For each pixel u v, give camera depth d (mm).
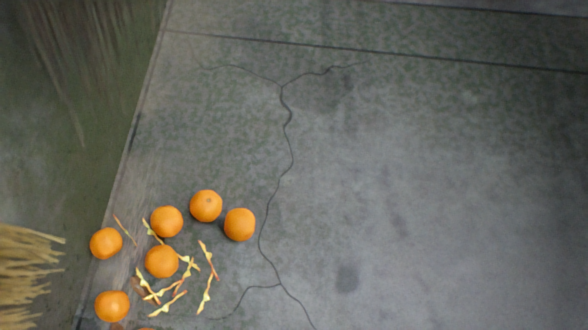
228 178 541
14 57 235
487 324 442
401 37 598
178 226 477
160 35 649
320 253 490
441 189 504
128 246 519
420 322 449
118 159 550
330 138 547
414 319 451
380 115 553
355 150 537
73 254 431
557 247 464
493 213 486
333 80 582
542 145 512
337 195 516
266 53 613
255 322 468
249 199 526
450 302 454
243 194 530
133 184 552
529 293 449
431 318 450
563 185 490
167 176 552
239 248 503
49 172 321
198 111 586
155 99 602
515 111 534
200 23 650
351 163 530
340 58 595
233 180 539
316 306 467
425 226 489
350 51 598
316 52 604
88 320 489
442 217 491
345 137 546
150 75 620
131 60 510
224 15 651
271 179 534
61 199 361
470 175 507
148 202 540
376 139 540
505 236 475
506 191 495
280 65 602
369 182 518
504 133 524
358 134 545
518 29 582
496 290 454
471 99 547
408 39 595
